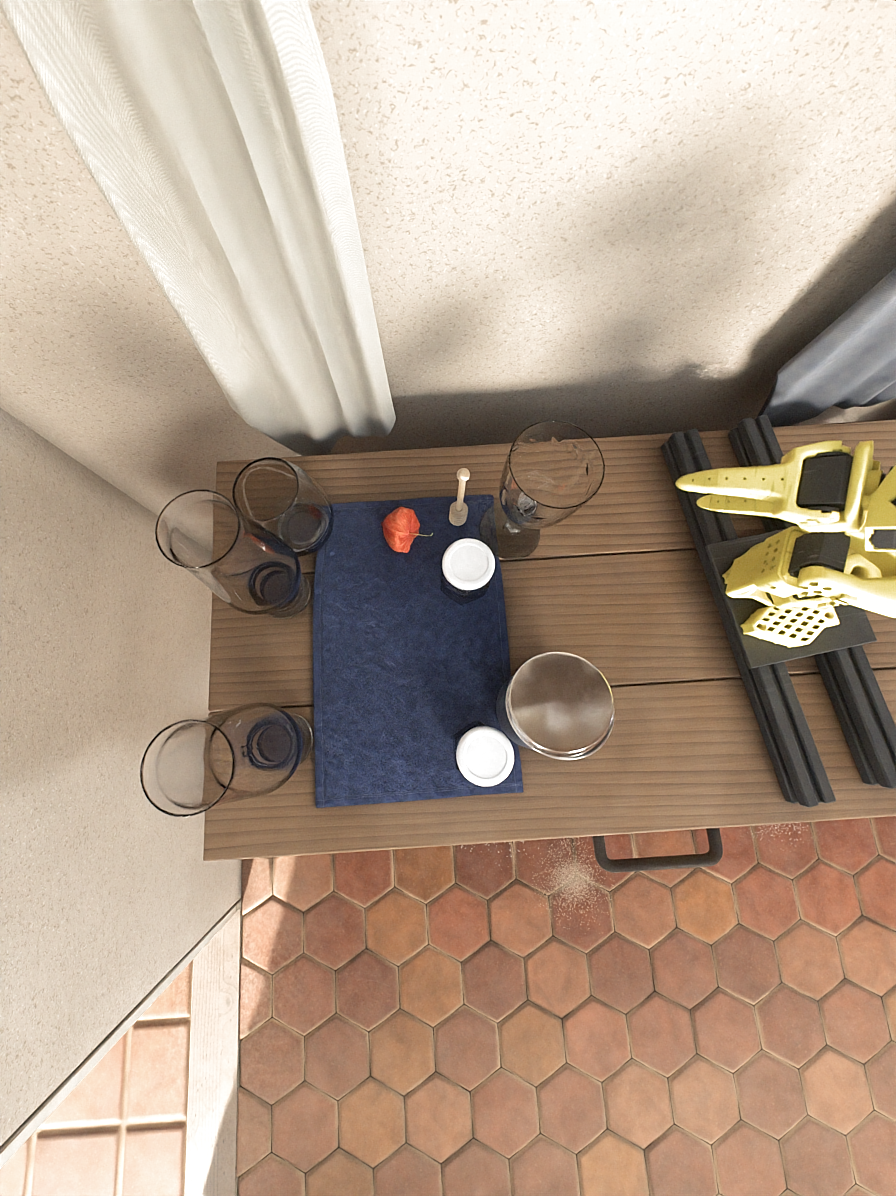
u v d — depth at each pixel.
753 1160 1.054
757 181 0.374
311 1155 1.063
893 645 0.498
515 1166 1.056
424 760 0.473
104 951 0.697
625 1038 1.105
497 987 1.130
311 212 0.320
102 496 0.757
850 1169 1.050
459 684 0.489
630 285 0.463
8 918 0.546
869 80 0.315
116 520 0.788
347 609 0.507
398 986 1.136
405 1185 1.050
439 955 1.146
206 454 0.712
